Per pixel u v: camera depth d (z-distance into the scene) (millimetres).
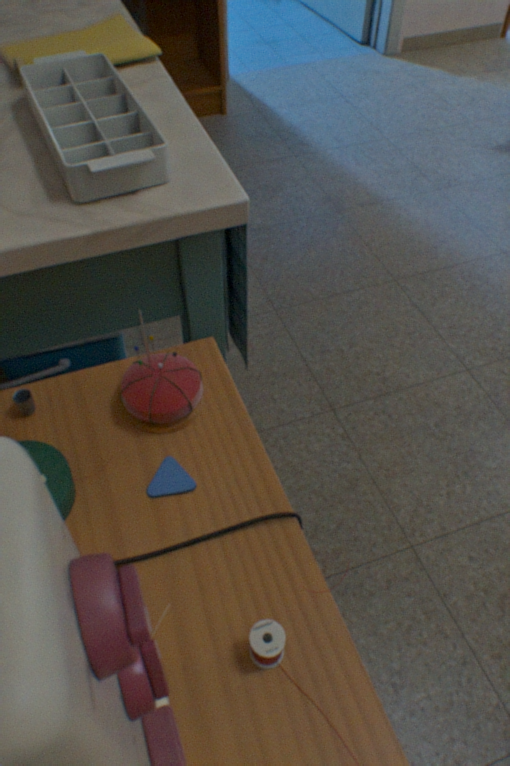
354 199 2176
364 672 413
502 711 1099
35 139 649
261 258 1958
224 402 567
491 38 3136
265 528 483
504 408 1553
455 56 2989
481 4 2983
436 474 1426
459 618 1208
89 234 544
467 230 2052
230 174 602
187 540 472
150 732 303
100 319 651
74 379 586
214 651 422
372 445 1480
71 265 590
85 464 523
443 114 2595
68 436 542
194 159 621
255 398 1578
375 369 1642
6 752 141
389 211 2127
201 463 523
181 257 617
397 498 1384
